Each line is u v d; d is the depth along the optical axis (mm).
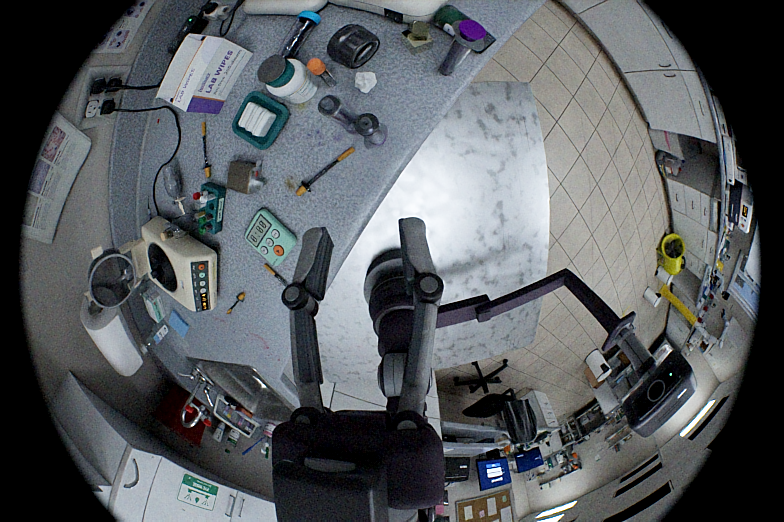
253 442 851
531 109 288
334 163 267
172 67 82
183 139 225
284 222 318
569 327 1695
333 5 134
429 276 82
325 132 251
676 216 758
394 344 302
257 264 359
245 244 338
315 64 145
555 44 523
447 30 151
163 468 192
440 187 390
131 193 236
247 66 179
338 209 308
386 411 68
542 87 740
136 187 246
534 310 541
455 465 1018
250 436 817
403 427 53
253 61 176
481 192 390
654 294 1291
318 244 99
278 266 360
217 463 589
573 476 2374
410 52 187
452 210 412
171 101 132
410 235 95
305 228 323
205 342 513
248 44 154
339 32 135
